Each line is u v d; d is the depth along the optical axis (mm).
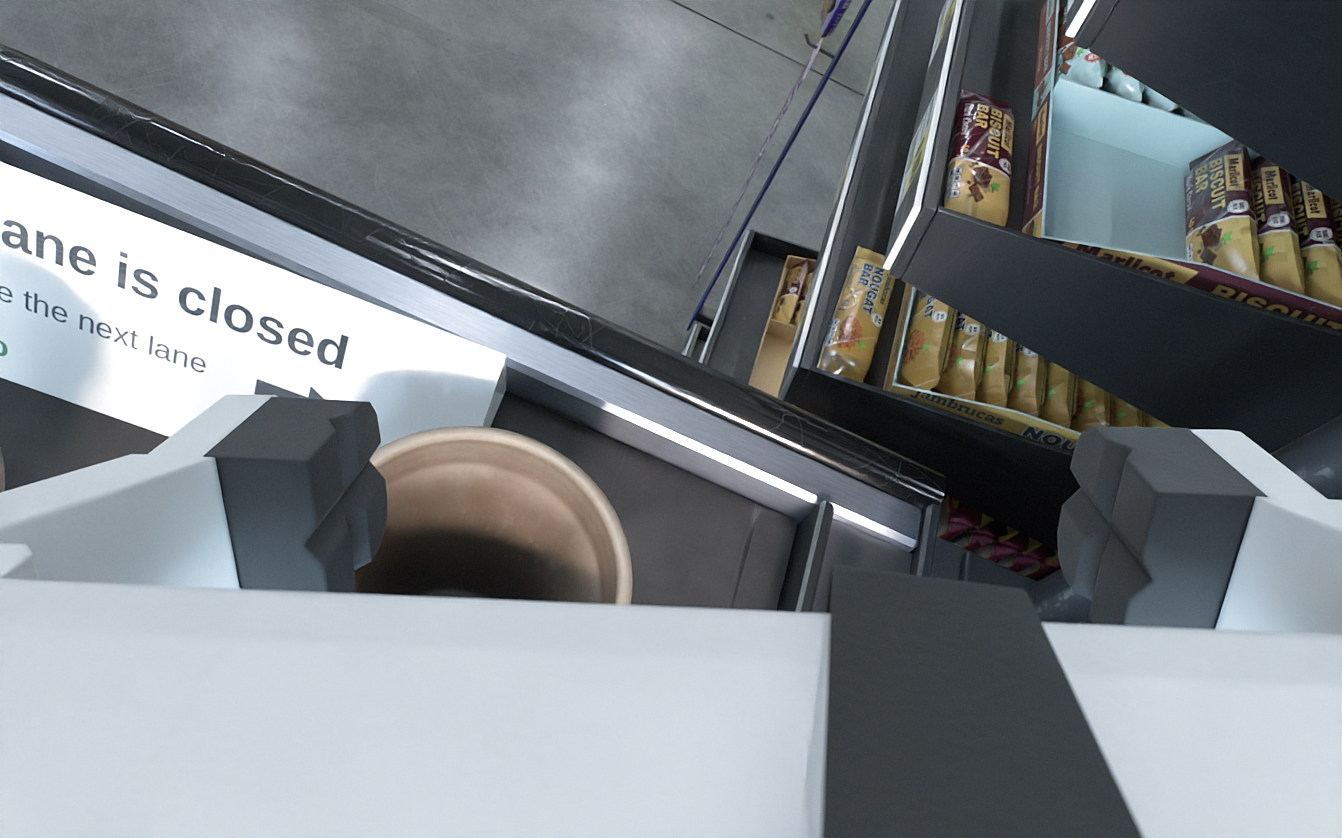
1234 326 457
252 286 364
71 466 386
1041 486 599
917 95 818
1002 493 617
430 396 384
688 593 444
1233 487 80
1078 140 563
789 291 1263
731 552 462
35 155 437
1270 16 344
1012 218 514
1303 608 76
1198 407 506
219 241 448
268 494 82
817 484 477
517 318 470
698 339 1535
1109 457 89
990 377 598
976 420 595
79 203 351
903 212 489
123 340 381
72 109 449
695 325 1509
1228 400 495
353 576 93
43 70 452
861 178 742
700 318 1525
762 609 452
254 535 84
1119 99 541
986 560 500
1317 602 75
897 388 594
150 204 442
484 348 370
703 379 481
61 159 437
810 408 606
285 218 460
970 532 766
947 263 479
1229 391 490
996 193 497
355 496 95
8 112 440
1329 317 459
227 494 82
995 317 498
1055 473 585
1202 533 80
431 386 381
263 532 84
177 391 392
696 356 1515
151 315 374
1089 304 473
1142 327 474
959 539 776
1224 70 364
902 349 631
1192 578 82
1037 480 595
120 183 440
